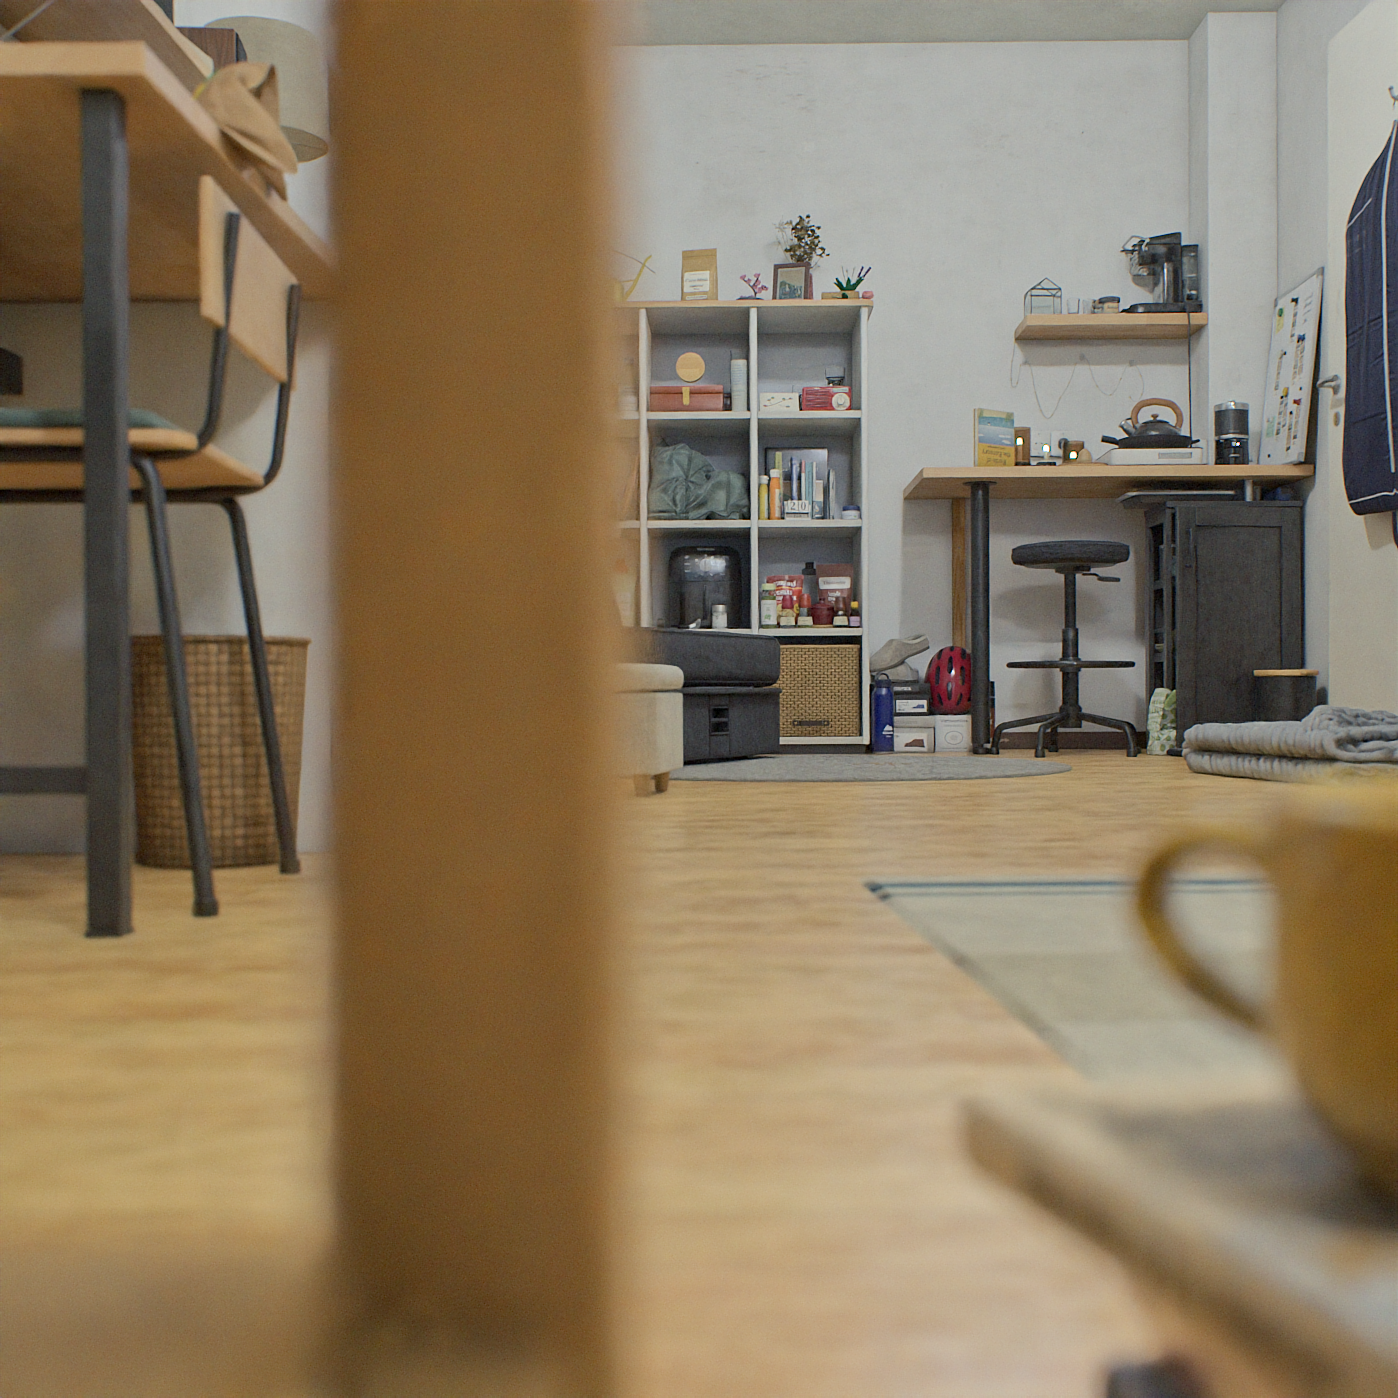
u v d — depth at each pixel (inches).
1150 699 218.59
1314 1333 9.58
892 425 230.22
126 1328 5.48
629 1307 6.88
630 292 7.31
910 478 230.24
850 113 229.99
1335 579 186.60
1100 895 64.15
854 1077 34.98
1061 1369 19.89
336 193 6.59
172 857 77.58
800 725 213.92
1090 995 43.15
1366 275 170.60
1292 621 208.52
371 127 6.58
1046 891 65.51
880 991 44.98
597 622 6.60
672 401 215.20
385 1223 6.62
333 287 6.59
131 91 55.74
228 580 85.47
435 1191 6.61
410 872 6.60
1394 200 164.58
